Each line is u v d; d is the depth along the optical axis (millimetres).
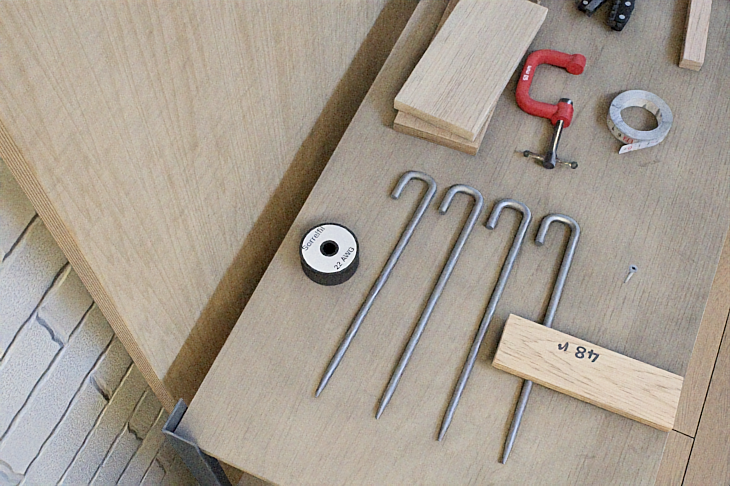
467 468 709
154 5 525
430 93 856
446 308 778
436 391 740
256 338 762
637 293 786
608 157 857
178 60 581
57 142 484
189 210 695
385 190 837
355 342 761
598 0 935
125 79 526
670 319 774
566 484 703
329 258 776
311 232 789
